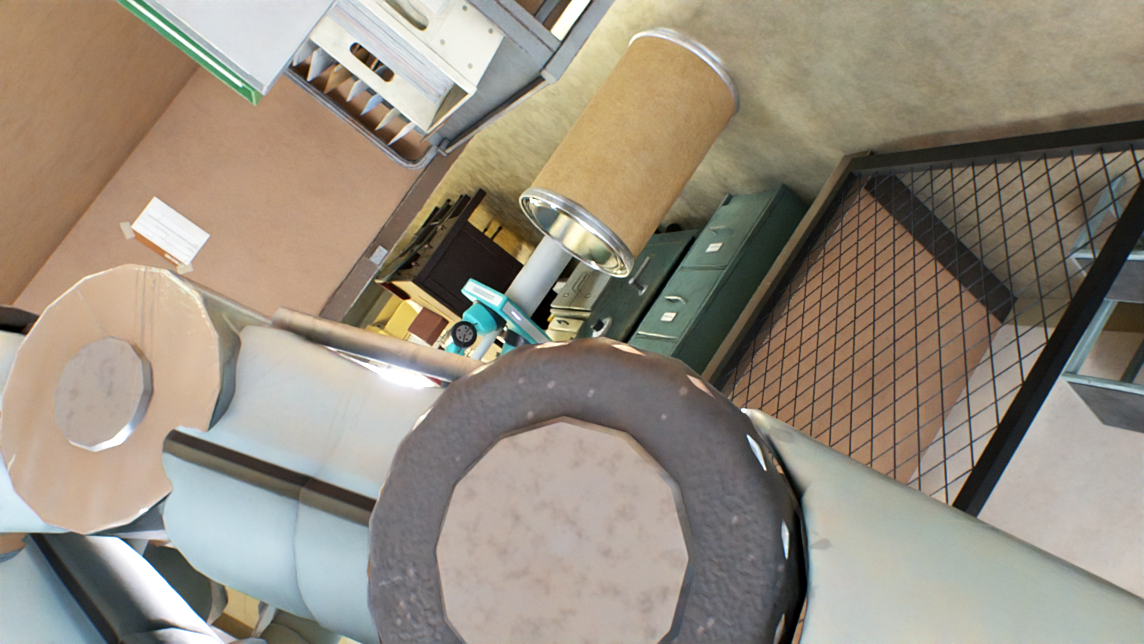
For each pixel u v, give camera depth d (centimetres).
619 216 253.5
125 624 6.3
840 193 242.9
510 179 504.3
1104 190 205.8
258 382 5.6
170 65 167.6
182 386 5.5
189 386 5.5
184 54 171.6
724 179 328.2
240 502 5.2
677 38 259.5
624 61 267.4
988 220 245.9
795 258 239.5
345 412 5.4
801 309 247.8
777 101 258.4
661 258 363.6
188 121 190.7
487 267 571.1
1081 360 200.1
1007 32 181.5
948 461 257.4
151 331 5.7
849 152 258.9
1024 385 155.3
